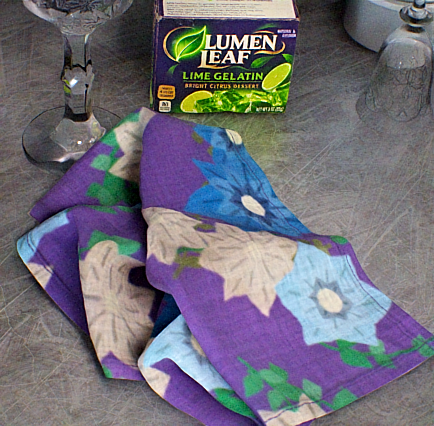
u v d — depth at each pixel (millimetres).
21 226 633
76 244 599
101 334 557
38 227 602
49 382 554
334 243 620
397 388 568
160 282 555
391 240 648
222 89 707
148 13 741
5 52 698
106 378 559
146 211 589
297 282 592
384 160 701
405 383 571
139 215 604
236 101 714
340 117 729
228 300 564
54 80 734
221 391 541
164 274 555
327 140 711
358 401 560
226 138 673
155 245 563
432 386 571
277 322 575
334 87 753
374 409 558
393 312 603
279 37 684
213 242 578
